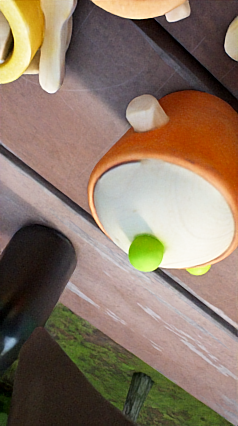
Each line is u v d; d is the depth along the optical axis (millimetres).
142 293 377
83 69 237
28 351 66
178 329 399
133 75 228
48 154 295
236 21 174
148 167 173
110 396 2845
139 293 379
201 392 478
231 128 201
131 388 2360
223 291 333
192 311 369
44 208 340
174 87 224
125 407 2294
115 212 184
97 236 341
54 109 264
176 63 216
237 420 497
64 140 280
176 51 218
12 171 322
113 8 164
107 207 188
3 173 327
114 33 215
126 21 209
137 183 175
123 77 231
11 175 326
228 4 187
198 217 173
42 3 200
